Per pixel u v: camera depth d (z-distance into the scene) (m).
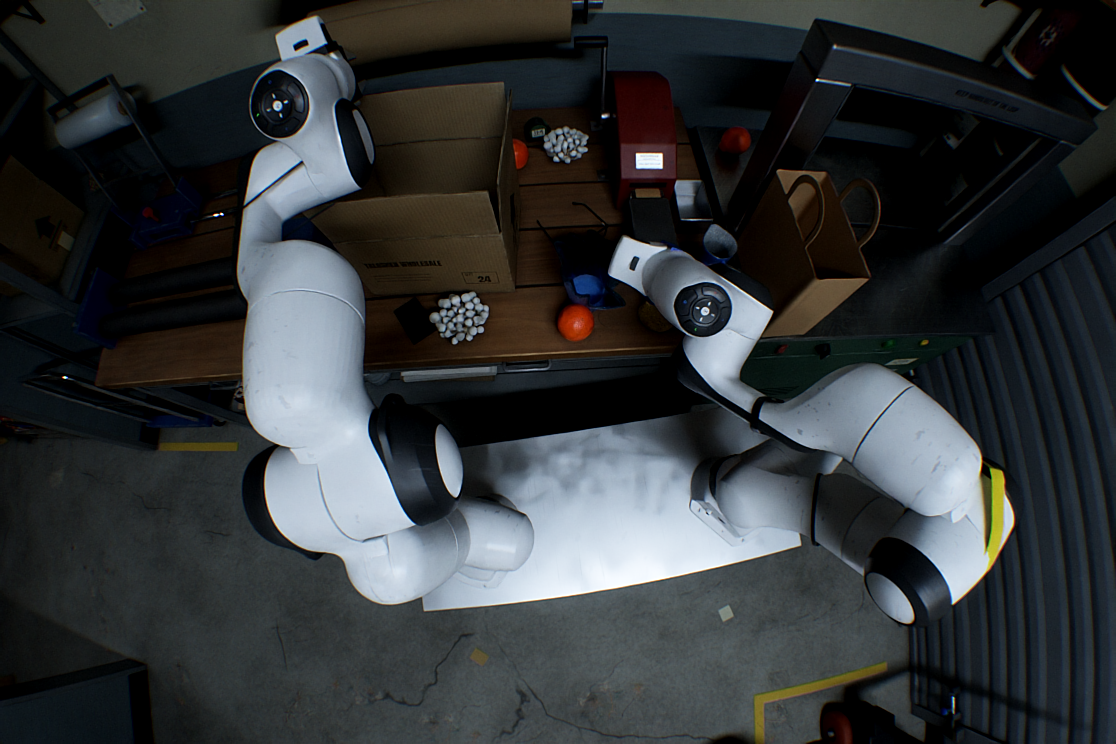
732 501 0.647
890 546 0.364
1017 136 0.800
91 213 0.972
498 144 0.879
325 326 0.320
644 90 0.906
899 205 1.080
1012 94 0.528
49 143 0.875
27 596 1.423
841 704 1.339
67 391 1.212
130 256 1.521
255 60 0.886
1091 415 0.747
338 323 0.332
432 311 0.985
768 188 0.812
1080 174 0.723
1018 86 0.535
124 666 1.284
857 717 1.254
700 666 1.424
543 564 0.965
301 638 1.459
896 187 1.102
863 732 1.096
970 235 0.983
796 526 0.588
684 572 0.952
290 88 0.350
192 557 1.544
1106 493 0.687
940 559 0.323
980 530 0.321
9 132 0.765
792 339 0.959
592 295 0.980
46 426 1.159
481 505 0.657
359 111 0.455
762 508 0.620
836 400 0.411
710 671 1.416
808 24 0.884
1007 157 0.753
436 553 0.425
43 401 1.097
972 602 1.120
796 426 0.460
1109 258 0.662
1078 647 0.687
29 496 1.601
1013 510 0.326
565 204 1.069
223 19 0.751
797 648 1.424
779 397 1.581
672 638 1.461
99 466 1.664
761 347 1.046
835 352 1.108
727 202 1.070
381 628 1.481
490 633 1.479
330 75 0.403
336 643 1.458
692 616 1.483
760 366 1.191
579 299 0.854
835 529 0.514
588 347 0.952
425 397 1.579
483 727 1.367
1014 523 0.328
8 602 1.399
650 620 1.484
